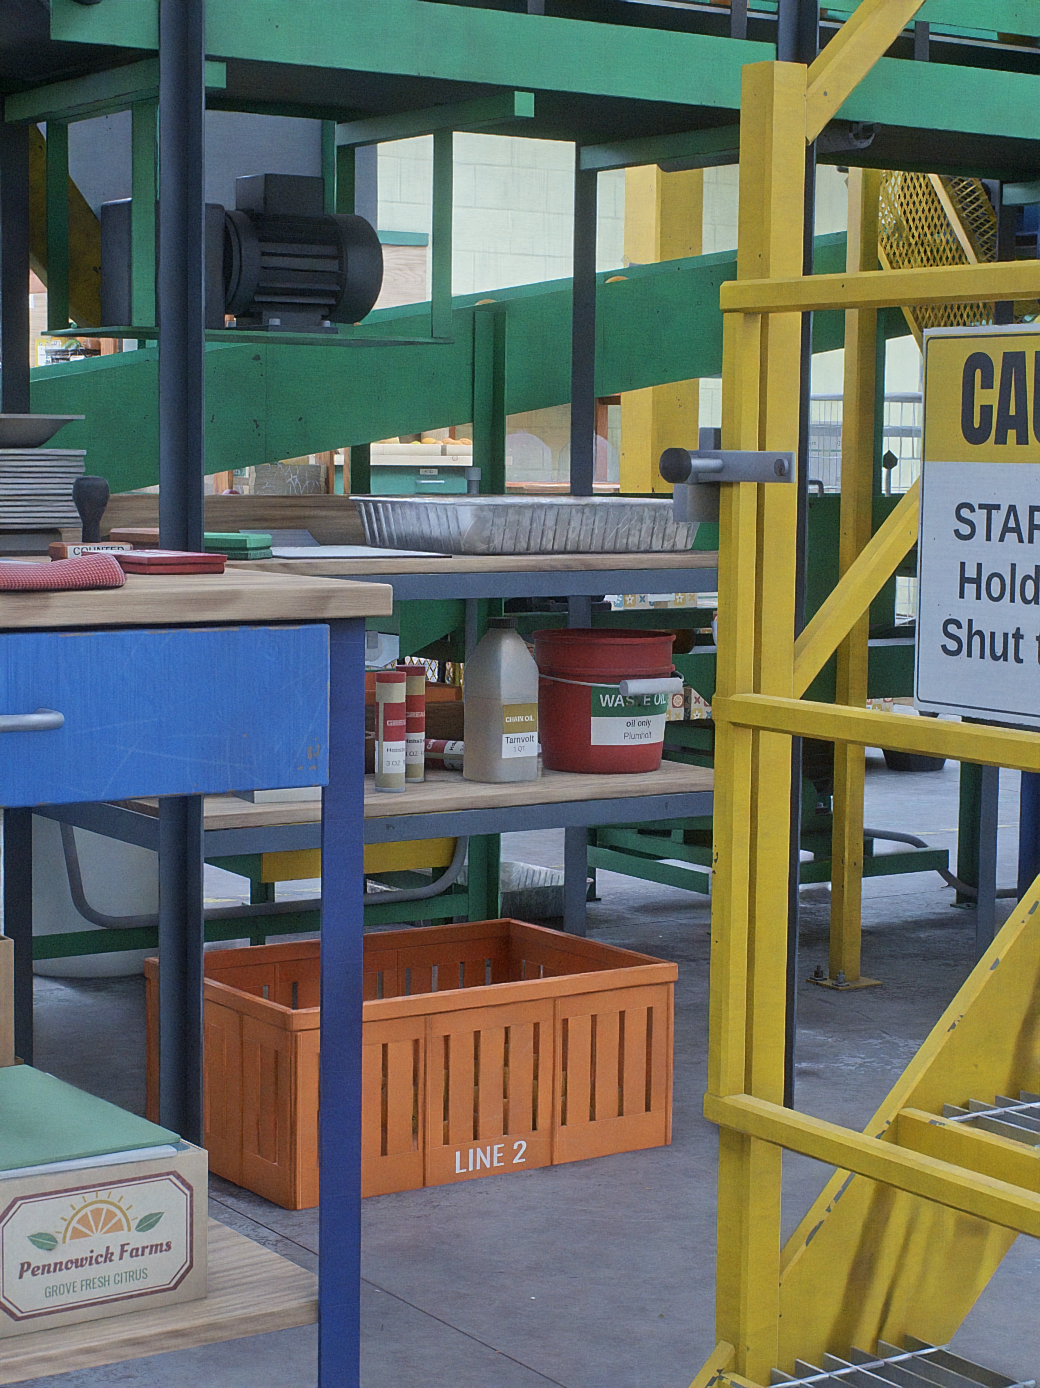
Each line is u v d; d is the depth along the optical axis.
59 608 1.813
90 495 2.193
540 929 3.806
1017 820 6.751
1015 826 6.644
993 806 4.467
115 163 4.813
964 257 4.934
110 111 3.296
